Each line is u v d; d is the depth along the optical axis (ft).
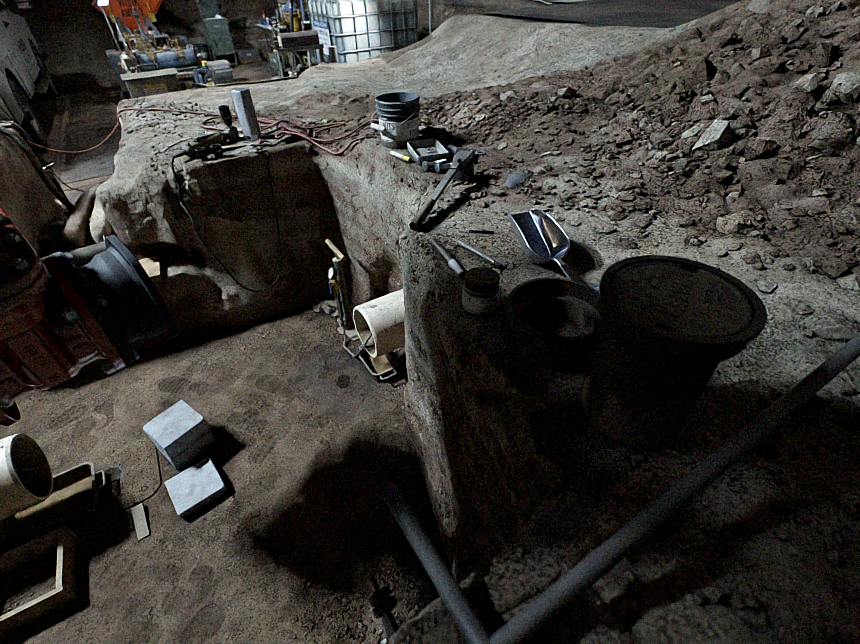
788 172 4.058
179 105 9.992
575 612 1.659
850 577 1.859
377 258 7.591
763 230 3.637
